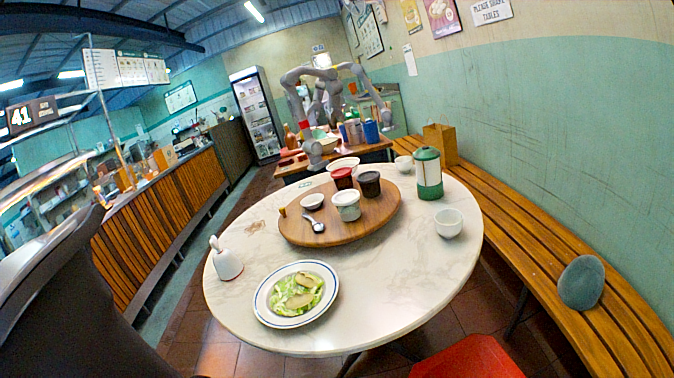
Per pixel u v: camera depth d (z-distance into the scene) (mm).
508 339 773
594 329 329
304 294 432
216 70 4396
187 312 1477
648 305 218
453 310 1049
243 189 3755
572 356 523
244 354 1100
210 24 3965
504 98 931
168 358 1084
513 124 930
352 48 4217
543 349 642
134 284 1386
